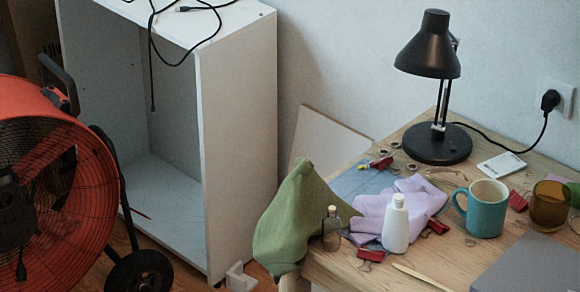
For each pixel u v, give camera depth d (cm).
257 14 280.6
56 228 297.4
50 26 328.5
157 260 299.0
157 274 302.8
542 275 208.0
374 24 264.5
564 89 231.9
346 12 269.5
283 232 217.4
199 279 319.5
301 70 291.5
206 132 282.0
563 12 224.5
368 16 264.7
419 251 217.0
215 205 298.5
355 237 218.4
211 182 292.7
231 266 317.0
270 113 299.9
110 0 286.5
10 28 320.9
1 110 258.5
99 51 322.8
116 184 289.1
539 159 241.9
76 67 318.6
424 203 223.4
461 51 248.7
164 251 329.4
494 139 248.1
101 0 287.1
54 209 309.5
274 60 291.1
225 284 317.8
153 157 356.6
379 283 209.5
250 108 292.0
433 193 230.5
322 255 216.0
